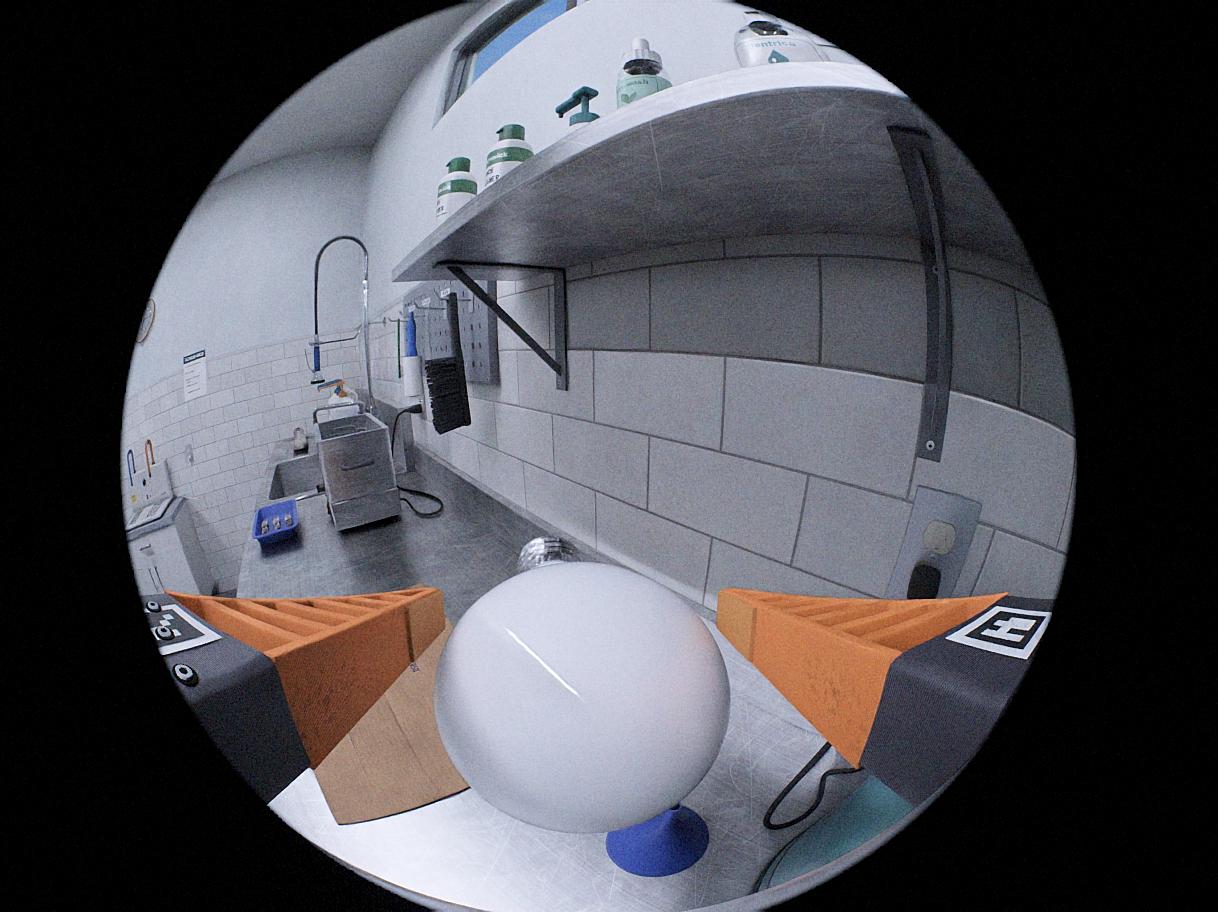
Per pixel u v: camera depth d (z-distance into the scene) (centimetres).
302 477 151.2
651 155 16.4
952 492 22.3
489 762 5.8
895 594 26.8
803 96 7.9
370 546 77.9
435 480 111.6
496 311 47.6
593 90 27.3
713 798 27.7
